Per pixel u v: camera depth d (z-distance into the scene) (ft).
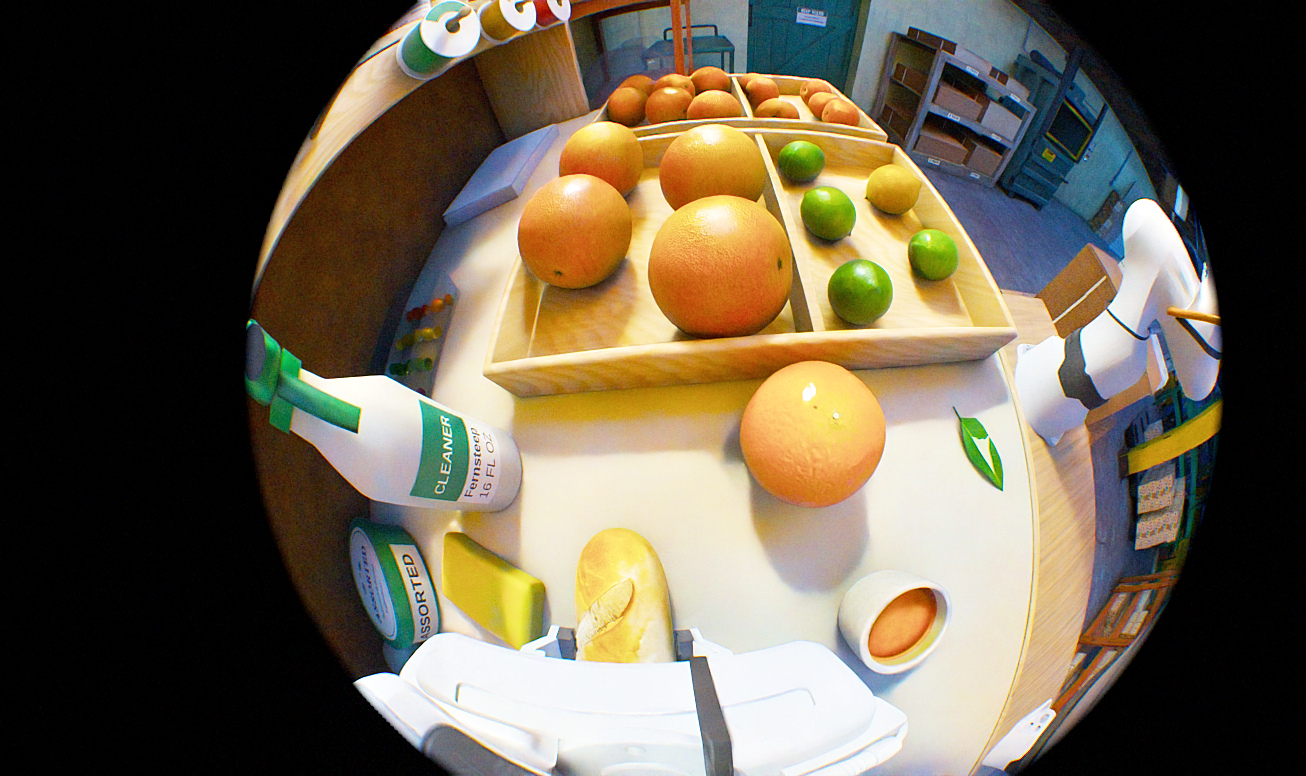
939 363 0.729
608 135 0.673
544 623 0.472
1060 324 2.797
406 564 0.383
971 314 0.760
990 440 0.644
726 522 0.591
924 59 4.251
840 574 0.544
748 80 1.216
